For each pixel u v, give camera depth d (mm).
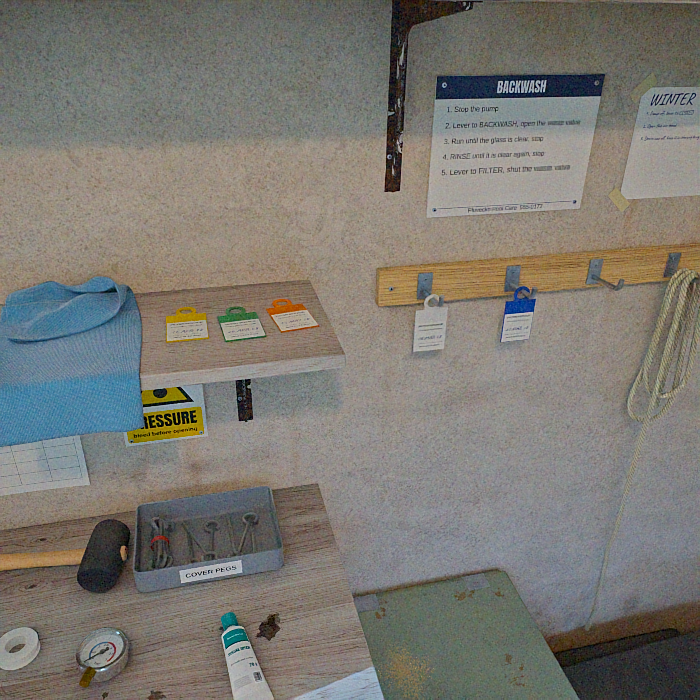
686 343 1151
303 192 931
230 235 935
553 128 973
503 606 1330
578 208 1049
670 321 1215
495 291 1068
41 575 995
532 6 886
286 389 1082
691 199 1097
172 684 844
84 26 772
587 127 986
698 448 1407
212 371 761
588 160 1012
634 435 1339
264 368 776
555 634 1612
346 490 1220
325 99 878
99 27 777
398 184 958
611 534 1476
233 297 932
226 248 943
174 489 1124
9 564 978
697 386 1315
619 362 1233
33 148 821
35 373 738
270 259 967
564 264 1076
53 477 1052
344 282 1014
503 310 1112
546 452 1301
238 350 798
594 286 1112
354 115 897
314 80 863
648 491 1436
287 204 934
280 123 879
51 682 844
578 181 1025
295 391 1088
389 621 1293
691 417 1355
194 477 1122
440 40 878
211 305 908
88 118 820
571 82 946
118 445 1055
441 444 1223
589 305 1152
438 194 979
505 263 1048
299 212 944
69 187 853
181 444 1084
